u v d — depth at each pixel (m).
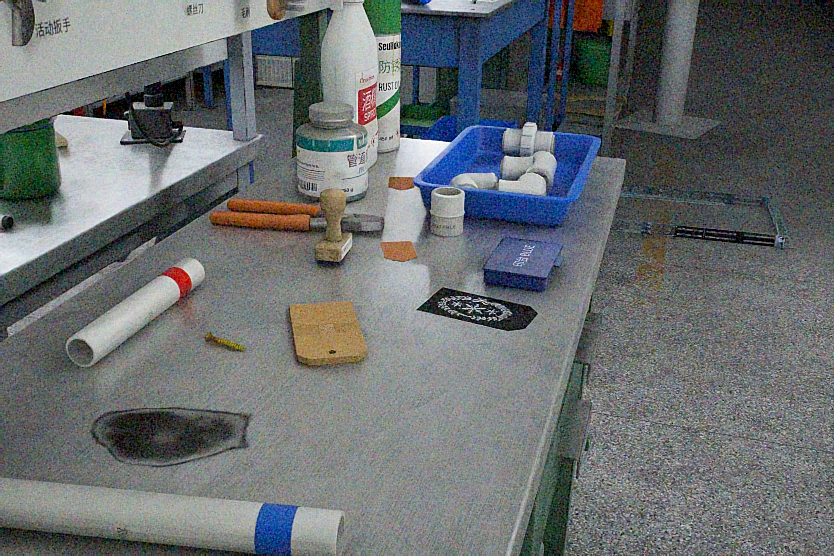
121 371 0.606
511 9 2.542
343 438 0.538
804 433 2.003
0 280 0.848
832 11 8.975
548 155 1.008
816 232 3.225
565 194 0.978
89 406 0.565
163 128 1.298
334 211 0.775
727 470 1.867
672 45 4.489
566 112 4.136
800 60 6.728
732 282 2.787
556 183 1.015
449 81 3.984
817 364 2.303
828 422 2.047
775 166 4.019
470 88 2.198
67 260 0.942
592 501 1.762
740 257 2.984
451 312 0.701
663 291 2.712
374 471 0.508
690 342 2.403
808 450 1.941
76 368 0.609
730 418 2.054
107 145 1.285
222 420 0.552
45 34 0.623
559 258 0.773
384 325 0.679
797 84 5.839
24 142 1.024
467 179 0.913
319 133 0.919
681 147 4.293
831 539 1.671
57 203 1.046
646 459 1.897
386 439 0.538
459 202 0.848
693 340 2.414
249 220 0.863
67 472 0.501
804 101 5.345
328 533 0.426
